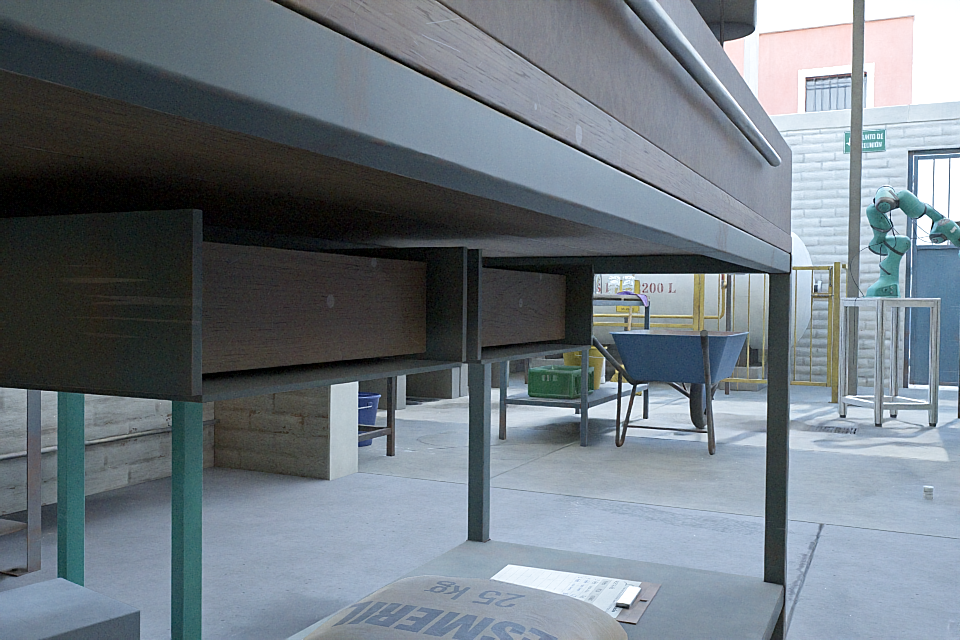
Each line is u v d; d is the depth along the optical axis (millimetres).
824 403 6491
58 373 666
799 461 4064
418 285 970
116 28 236
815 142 8036
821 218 8025
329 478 3519
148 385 626
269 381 724
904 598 2171
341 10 331
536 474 3689
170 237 615
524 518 2934
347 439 3625
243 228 1264
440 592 1277
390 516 2942
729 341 4303
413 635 1113
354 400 3666
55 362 667
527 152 498
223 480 3497
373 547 2570
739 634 1470
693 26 896
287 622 1964
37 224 673
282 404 3616
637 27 707
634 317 7354
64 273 661
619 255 1866
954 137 7550
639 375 4428
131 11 241
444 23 406
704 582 1743
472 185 478
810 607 2099
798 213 8107
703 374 4284
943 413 5959
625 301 5012
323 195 857
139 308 629
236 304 703
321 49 320
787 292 1722
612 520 2920
